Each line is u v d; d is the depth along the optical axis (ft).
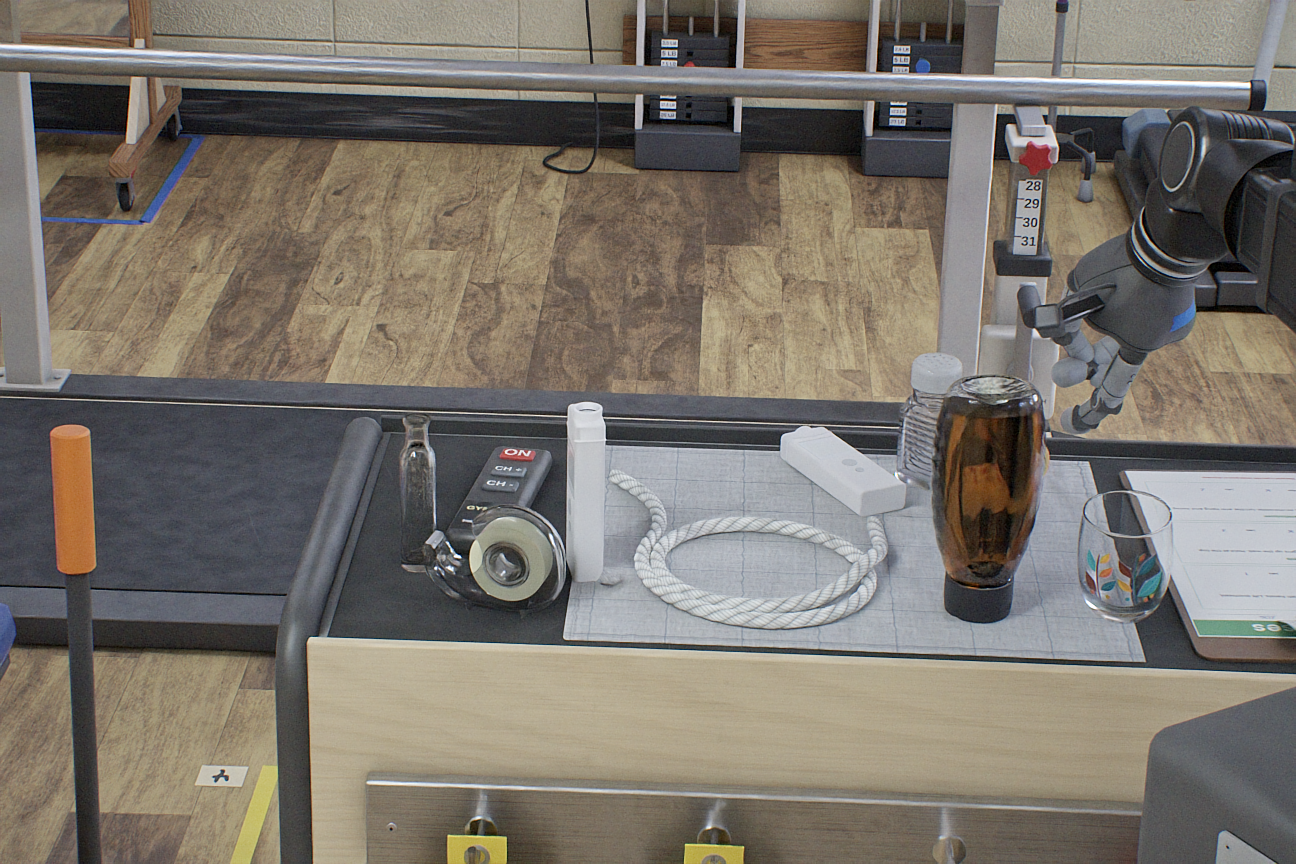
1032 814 6.022
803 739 6.036
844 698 5.992
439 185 18.947
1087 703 5.970
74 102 19.890
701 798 6.043
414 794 6.070
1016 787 6.060
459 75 11.856
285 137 19.904
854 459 6.853
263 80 11.926
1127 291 6.205
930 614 6.227
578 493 6.253
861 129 19.712
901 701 5.989
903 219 18.457
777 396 15.492
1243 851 4.244
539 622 6.161
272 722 11.909
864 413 14.895
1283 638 6.144
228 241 17.763
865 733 6.023
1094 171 19.462
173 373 15.632
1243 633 6.155
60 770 11.508
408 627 6.127
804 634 6.124
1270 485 6.915
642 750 6.064
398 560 6.444
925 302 16.965
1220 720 4.425
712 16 19.449
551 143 19.851
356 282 17.099
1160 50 19.414
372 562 6.432
